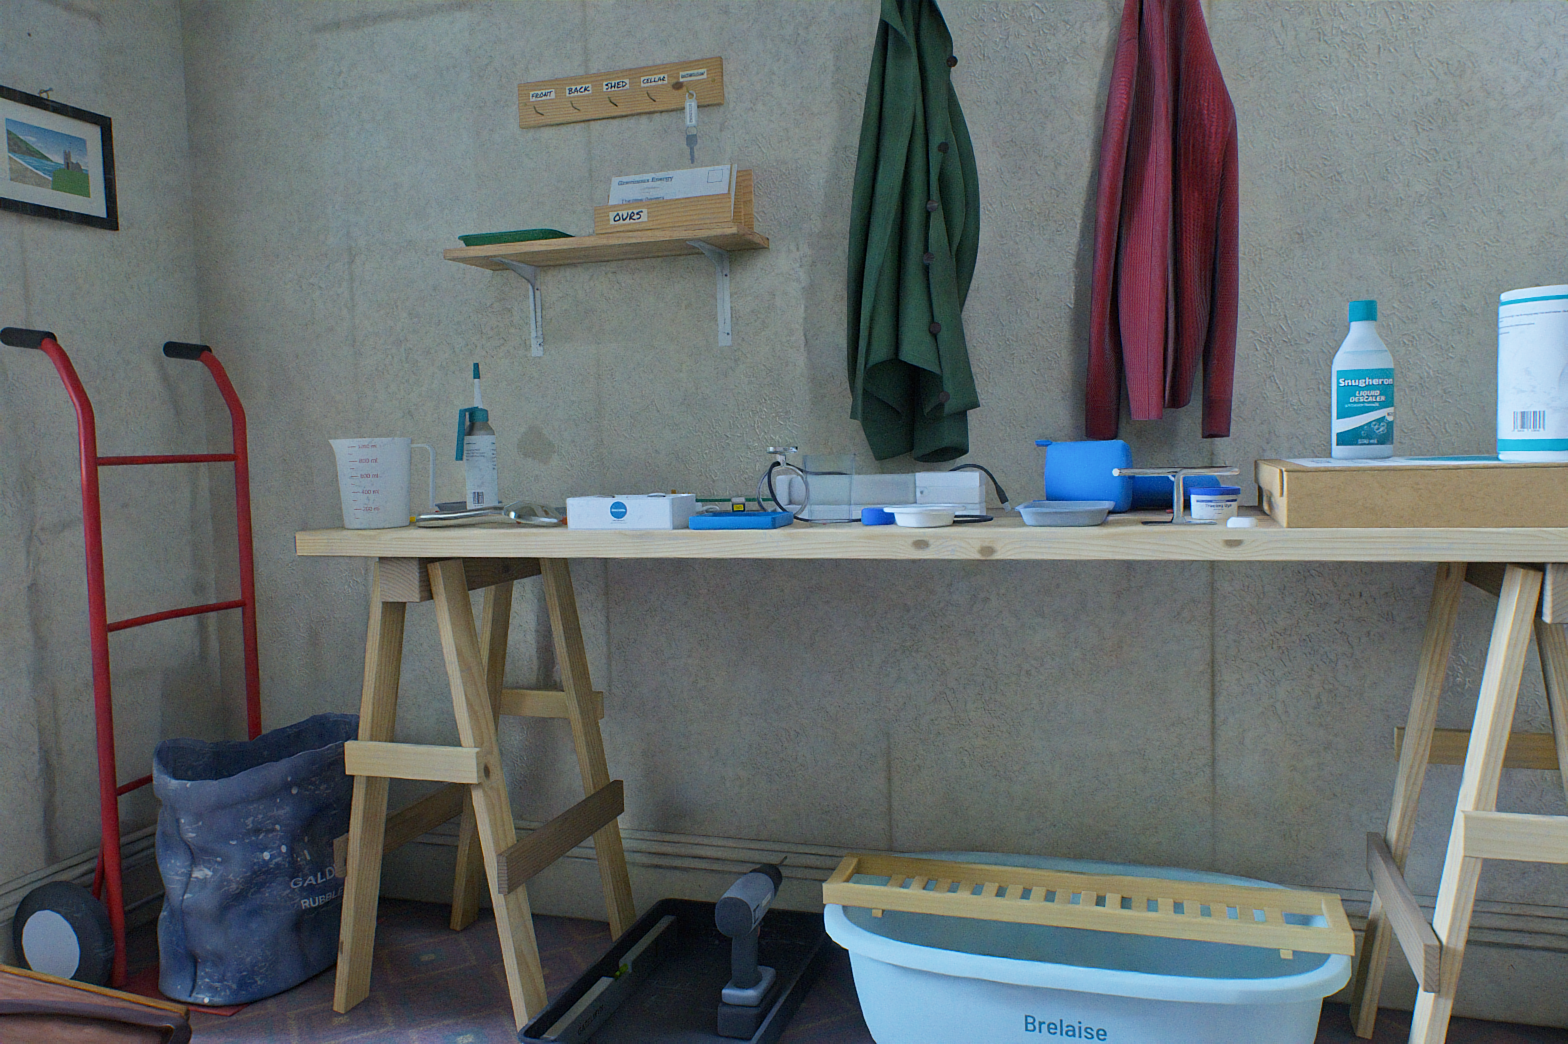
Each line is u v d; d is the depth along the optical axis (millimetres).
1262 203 1797
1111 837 1936
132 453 2276
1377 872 1676
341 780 2077
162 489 2344
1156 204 1697
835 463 2035
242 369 2410
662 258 2107
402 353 2289
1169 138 1669
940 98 1818
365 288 2305
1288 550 1376
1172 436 1861
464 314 2241
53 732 2110
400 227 2270
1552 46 1666
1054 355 1909
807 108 2006
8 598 2030
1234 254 1689
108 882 1974
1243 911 1665
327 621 2390
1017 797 1979
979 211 1914
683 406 2115
